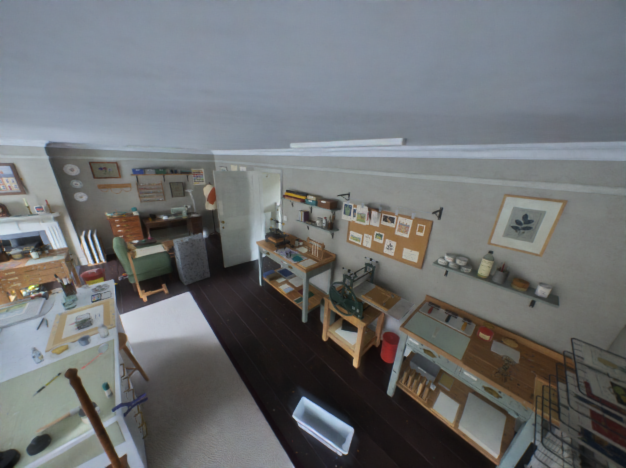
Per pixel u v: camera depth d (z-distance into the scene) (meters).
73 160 4.107
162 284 3.735
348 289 2.164
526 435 1.337
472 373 1.472
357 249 2.784
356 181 2.577
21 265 2.724
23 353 1.409
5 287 2.658
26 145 3.485
